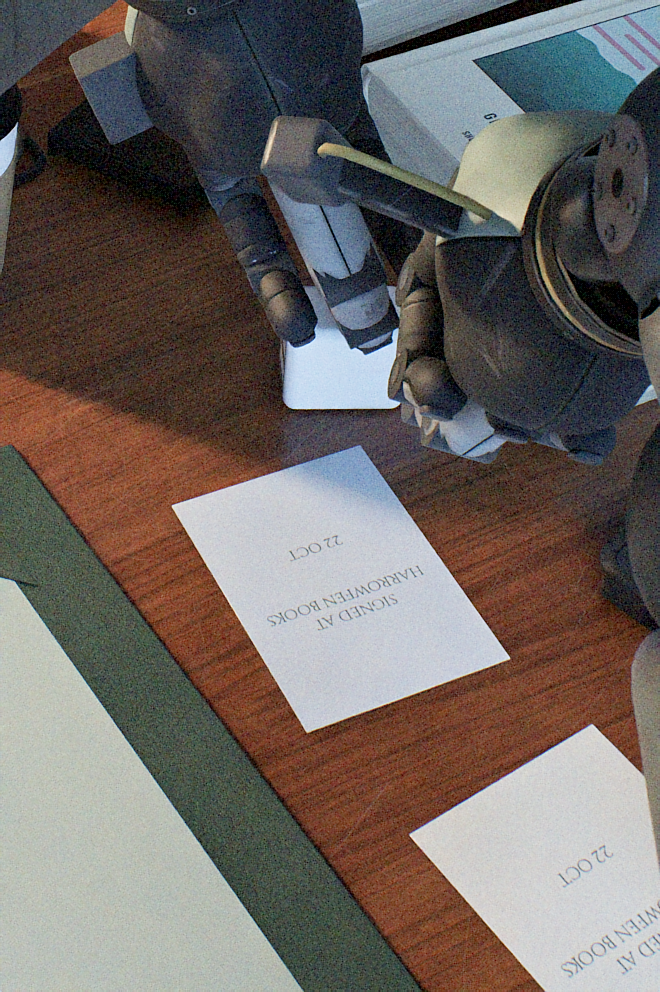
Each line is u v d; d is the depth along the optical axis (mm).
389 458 829
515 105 903
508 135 653
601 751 729
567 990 663
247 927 674
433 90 909
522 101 905
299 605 774
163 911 678
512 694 747
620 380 621
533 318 616
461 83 914
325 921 677
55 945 668
